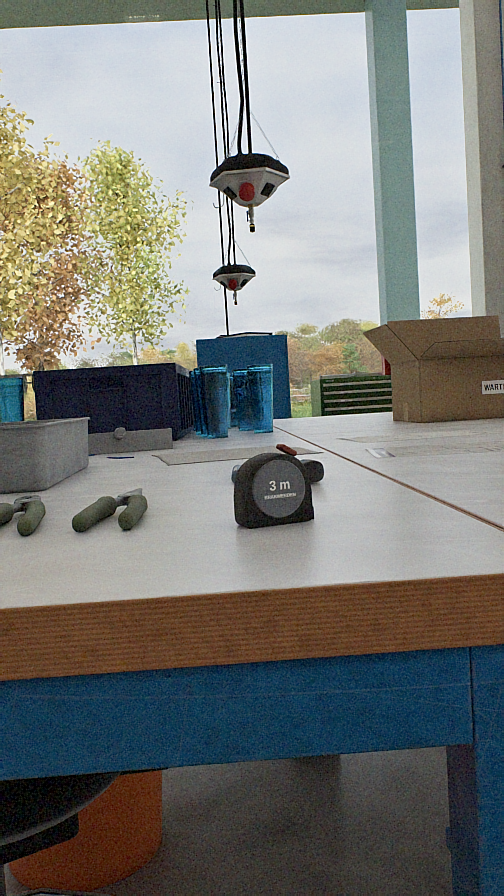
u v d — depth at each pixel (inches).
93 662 16.18
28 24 390.72
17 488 38.93
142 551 21.39
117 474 46.35
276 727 16.71
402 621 16.37
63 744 16.55
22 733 16.50
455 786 18.63
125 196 1233.24
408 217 381.59
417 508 26.01
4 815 28.04
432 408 89.18
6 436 38.61
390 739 16.82
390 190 380.38
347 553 19.43
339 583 16.44
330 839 63.69
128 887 58.99
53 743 16.54
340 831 64.76
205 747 16.68
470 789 17.43
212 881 59.09
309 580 16.84
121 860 59.71
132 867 60.48
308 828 65.50
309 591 16.25
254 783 73.73
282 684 16.65
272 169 123.22
